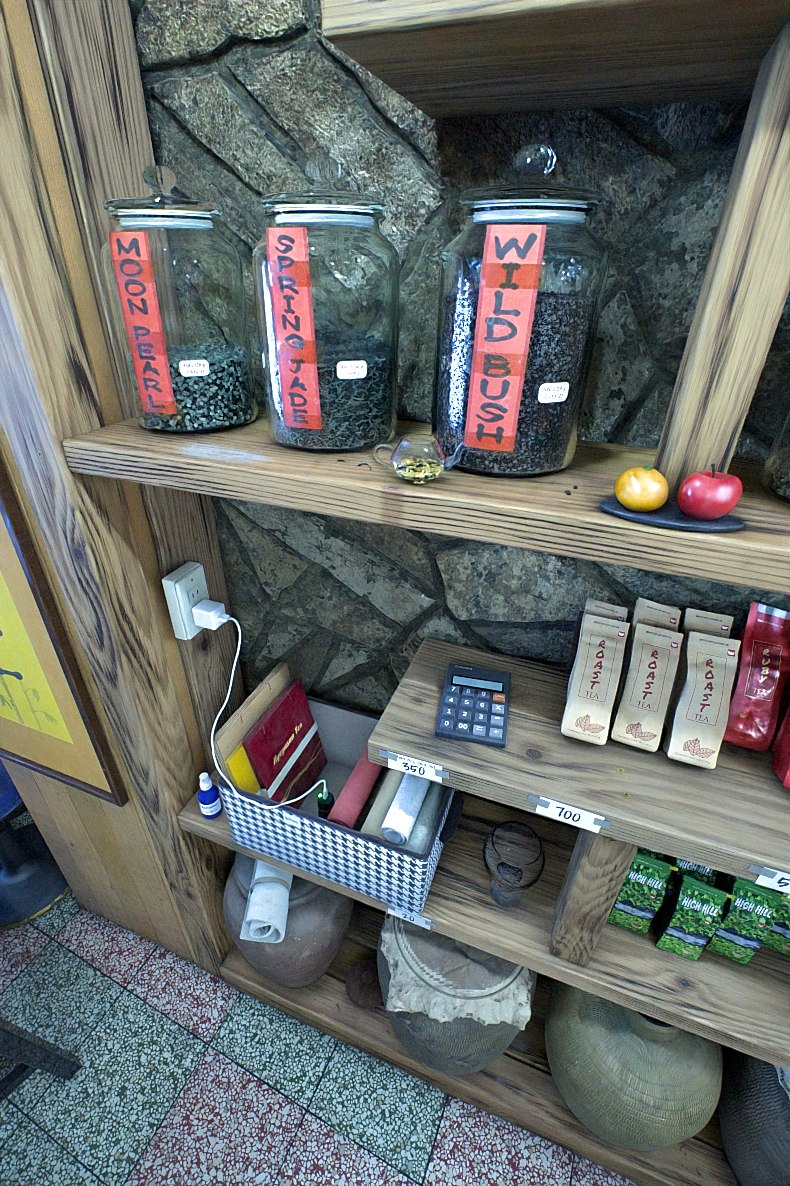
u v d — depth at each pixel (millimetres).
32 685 1051
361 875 951
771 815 679
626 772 736
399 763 777
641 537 496
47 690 1039
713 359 457
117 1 658
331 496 597
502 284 492
